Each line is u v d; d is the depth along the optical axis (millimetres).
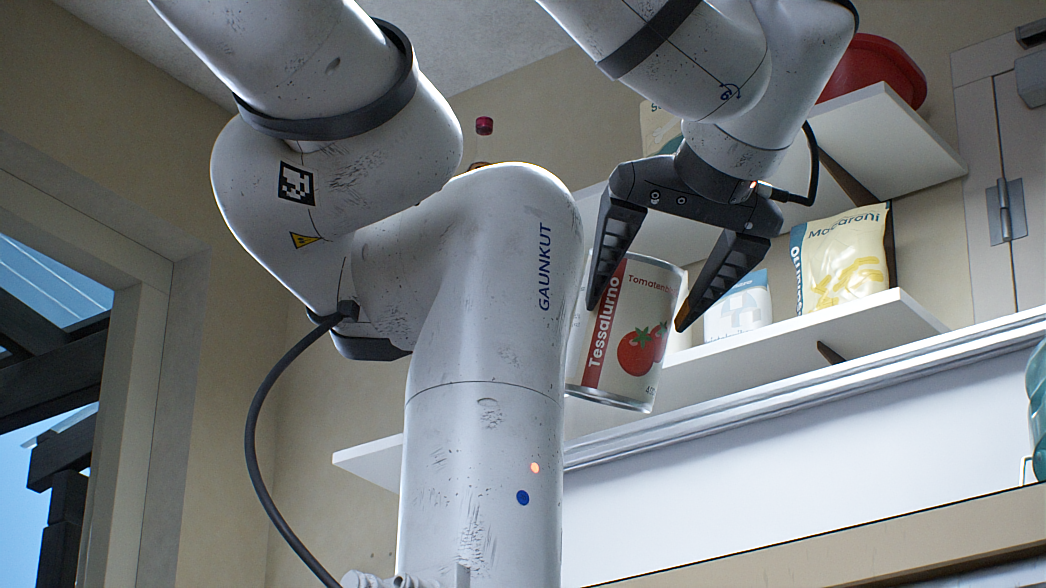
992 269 2545
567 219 1144
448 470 1058
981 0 2725
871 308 2327
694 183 1316
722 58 1156
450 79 3343
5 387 3848
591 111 3149
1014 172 2580
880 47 2547
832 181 2644
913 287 2615
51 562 3960
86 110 3159
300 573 3168
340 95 1048
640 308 1414
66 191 3167
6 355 4059
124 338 3277
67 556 3954
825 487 2128
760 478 2190
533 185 1133
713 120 1195
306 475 3250
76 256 3230
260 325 3377
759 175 1300
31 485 4113
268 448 3312
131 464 3175
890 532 782
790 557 809
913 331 2380
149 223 3258
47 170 3106
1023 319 2010
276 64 1029
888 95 2447
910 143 2548
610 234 1357
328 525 3170
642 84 1162
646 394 1420
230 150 1123
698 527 2221
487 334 1092
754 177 1299
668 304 1428
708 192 1315
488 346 1088
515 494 1053
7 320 3808
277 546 3229
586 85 3180
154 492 3172
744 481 2203
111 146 3186
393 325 1174
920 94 2646
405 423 1105
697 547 2210
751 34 1165
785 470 2172
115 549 3096
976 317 2532
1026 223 2536
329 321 1157
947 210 2627
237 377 3295
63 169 3102
